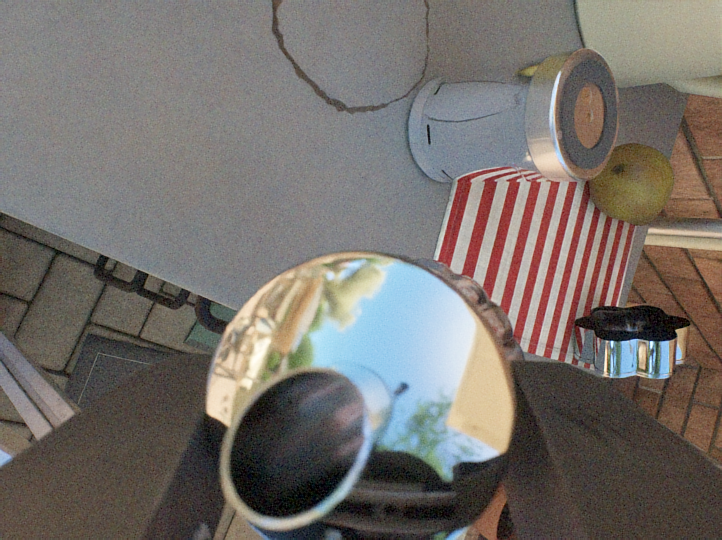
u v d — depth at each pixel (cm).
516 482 9.6
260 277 25.2
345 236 28.4
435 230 33.3
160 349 110.0
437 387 7.9
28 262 92.0
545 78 23.8
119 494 7.0
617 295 53.0
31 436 96.3
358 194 28.7
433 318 8.2
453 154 28.4
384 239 30.4
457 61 32.6
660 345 41.5
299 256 26.6
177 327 111.8
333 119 26.9
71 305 97.5
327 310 8.4
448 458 7.8
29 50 17.9
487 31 34.2
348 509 7.9
